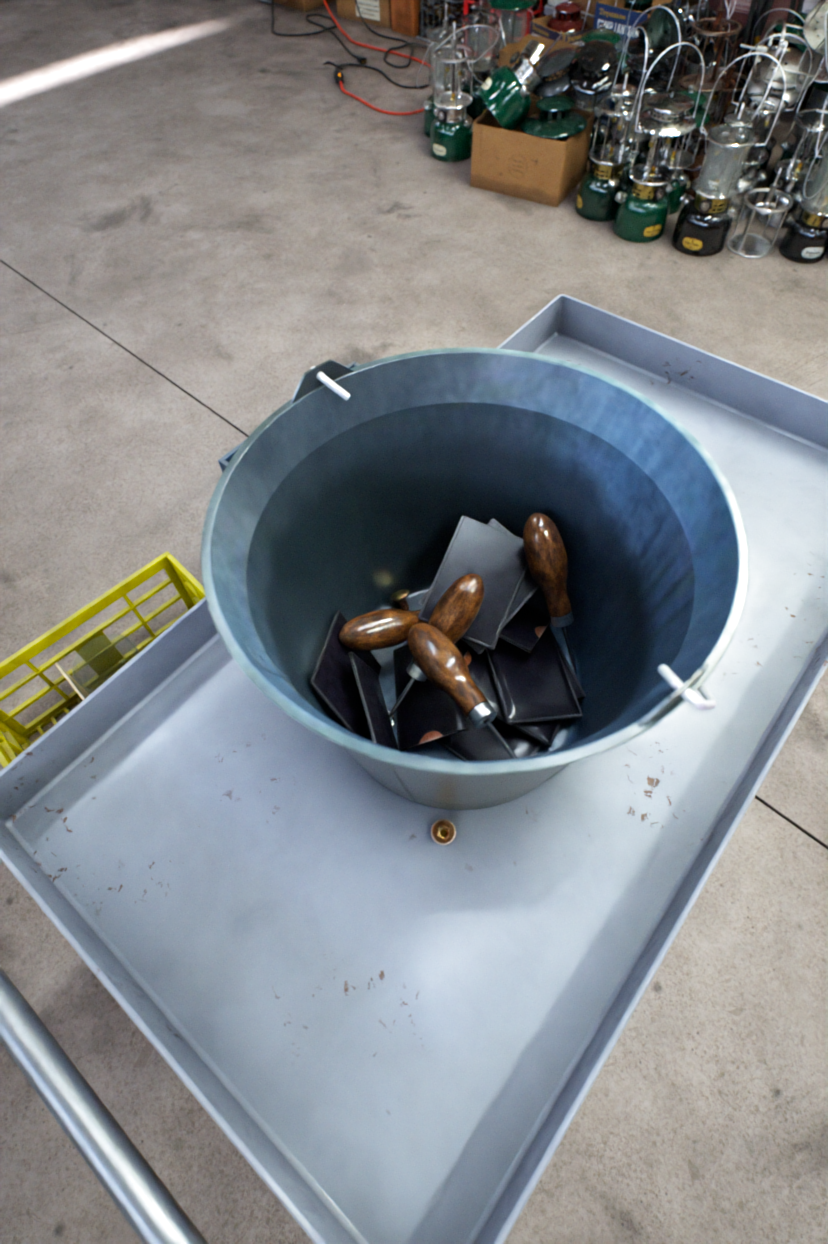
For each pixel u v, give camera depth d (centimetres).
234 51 295.1
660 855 51.2
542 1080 43.9
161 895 51.0
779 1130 86.1
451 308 185.5
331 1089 44.0
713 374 76.3
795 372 165.8
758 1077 89.2
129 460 157.4
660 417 43.6
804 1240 80.4
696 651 35.8
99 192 229.3
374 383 48.1
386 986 47.1
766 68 184.6
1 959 100.3
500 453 53.0
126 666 55.8
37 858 52.7
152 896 50.9
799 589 63.9
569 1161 85.2
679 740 56.2
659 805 53.3
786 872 103.0
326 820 53.6
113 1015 95.8
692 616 39.1
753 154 195.0
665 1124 86.9
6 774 51.4
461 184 223.2
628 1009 41.3
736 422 76.6
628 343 80.8
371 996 46.8
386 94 264.5
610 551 51.5
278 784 55.4
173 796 55.1
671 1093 88.6
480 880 50.7
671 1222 81.7
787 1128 86.2
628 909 49.3
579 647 58.9
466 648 61.1
